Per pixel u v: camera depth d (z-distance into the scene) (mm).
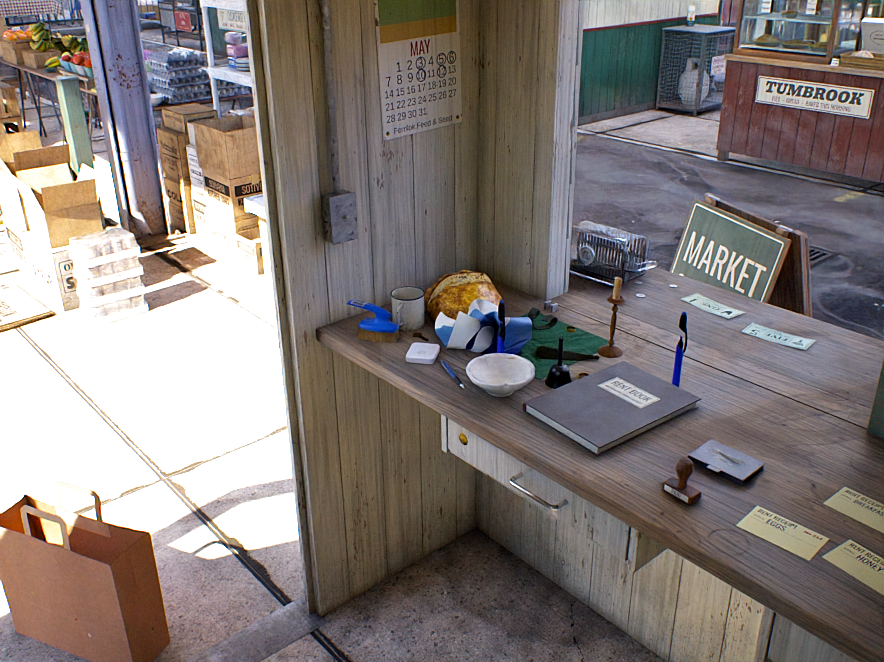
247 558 2750
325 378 2229
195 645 2419
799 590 1293
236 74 5437
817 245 5319
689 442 1663
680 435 1686
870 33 6269
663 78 9155
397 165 2160
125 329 4324
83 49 7534
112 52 4964
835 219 5774
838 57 6377
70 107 4938
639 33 8659
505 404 1802
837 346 2029
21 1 14571
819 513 1460
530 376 1797
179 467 3216
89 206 4481
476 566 2703
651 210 5998
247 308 4542
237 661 2359
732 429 1704
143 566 2273
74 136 5004
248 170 5014
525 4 2055
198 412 3578
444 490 2701
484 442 1793
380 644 2415
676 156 7360
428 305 2186
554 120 2092
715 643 2185
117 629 2253
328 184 2041
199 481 3134
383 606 2550
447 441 1903
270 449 3320
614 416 1707
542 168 2167
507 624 2479
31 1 14669
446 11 2104
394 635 2445
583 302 2277
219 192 5107
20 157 4592
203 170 5198
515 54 2126
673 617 2275
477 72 2236
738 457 1589
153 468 3221
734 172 6874
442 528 2756
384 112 2078
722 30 8613
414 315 2117
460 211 2356
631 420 1692
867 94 6117
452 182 2302
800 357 1980
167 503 3016
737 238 3044
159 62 5799
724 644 2162
